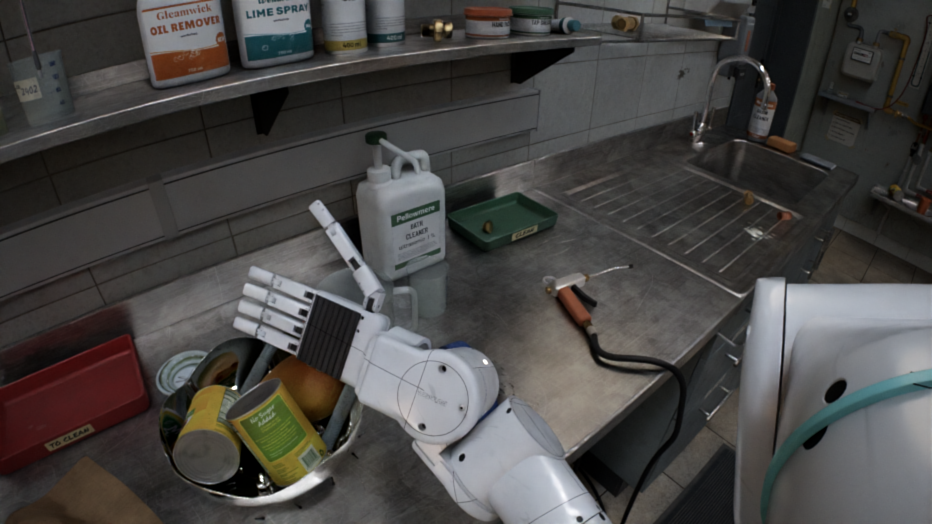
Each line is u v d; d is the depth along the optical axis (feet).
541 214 3.679
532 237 3.437
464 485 1.315
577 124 4.190
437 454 1.357
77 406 2.015
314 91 2.570
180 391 1.833
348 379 1.538
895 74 7.496
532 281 2.990
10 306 1.948
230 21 2.100
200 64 1.729
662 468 4.406
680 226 3.675
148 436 1.934
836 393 0.356
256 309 1.649
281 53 1.921
